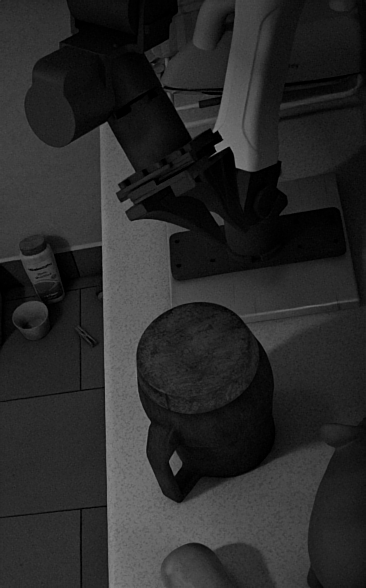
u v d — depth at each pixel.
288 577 1.039
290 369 1.177
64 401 2.378
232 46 1.092
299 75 1.307
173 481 1.083
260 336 1.215
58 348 2.471
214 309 1.028
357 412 1.122
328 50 1.277
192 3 1.469
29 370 2.458
